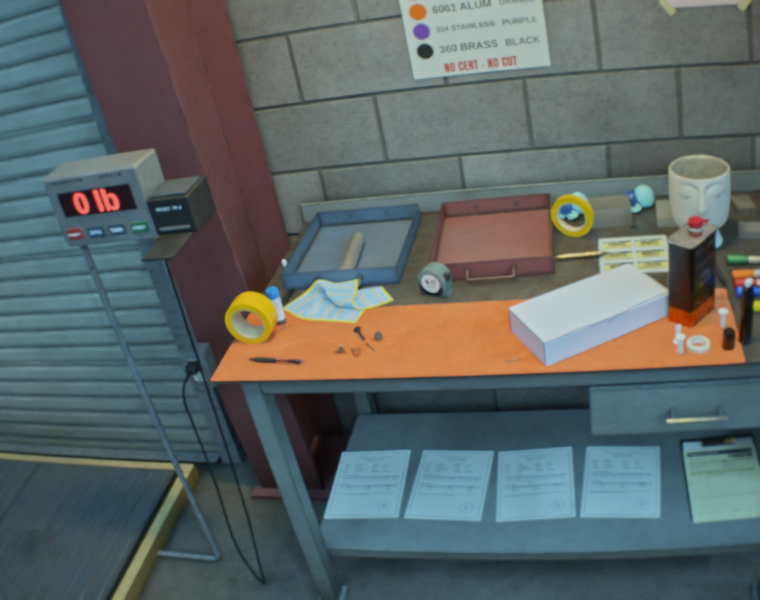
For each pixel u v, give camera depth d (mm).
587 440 2314
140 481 2723
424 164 2231
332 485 2619
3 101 2308
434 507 2215
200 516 2322
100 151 2312
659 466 2154
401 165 2248
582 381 1613
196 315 2239
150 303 2563
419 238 2162
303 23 2082
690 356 1507
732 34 1837
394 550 2107
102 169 1690
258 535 2508
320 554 2102
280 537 2483
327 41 2096
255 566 2393
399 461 2409
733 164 2021
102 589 2300
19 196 2474
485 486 2245
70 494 2723
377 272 1972
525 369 1588
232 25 2124
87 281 2574
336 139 2247
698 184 1712
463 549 2061
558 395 2559
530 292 1826
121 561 2396
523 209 2173
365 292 1958
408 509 2229
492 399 2625
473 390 2622
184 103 2069
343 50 2101
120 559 2403
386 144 2224
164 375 2700
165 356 2674
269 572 2362
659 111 1997
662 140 2040
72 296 2631
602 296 1644
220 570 2402
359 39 2075
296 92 2194
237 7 2093
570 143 2102
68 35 2072
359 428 2581
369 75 2124
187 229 1707
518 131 2119
